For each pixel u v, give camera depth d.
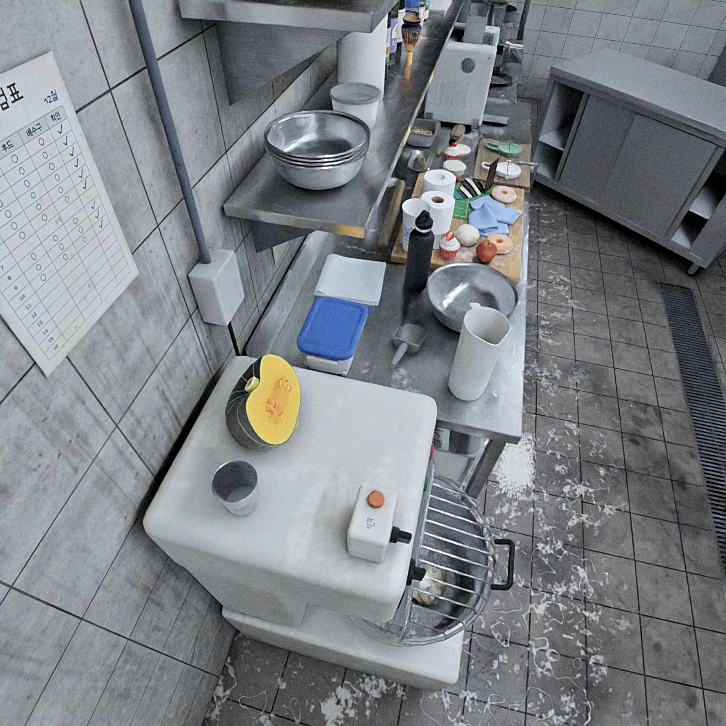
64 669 0.696
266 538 0.731
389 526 0.654
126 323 0.690
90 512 0.693
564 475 1.985
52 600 0.643
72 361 0.597
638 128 2.630
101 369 0.656
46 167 0.492
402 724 1.426
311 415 0.878
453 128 2.074
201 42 0.715
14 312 0.492
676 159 2.560
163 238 0.736
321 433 0.854
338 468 0.810
